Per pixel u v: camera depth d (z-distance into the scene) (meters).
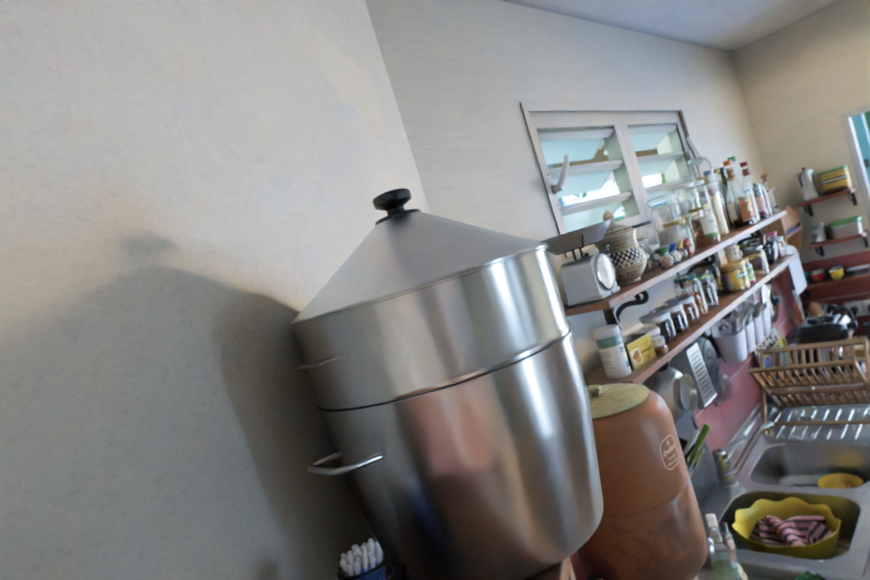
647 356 1.498
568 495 0.470
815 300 3.139
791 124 3.014
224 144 0.556
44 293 0.331
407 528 0.469
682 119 2.463
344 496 0.583
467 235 0.489
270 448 0.490
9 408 0.294
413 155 1.266
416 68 1.324
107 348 0.361
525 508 0.450
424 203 1.244
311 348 0.486
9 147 0.336
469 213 1.364
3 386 0.294
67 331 0.338
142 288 0.403
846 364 1.914
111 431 0.347
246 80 0.634
